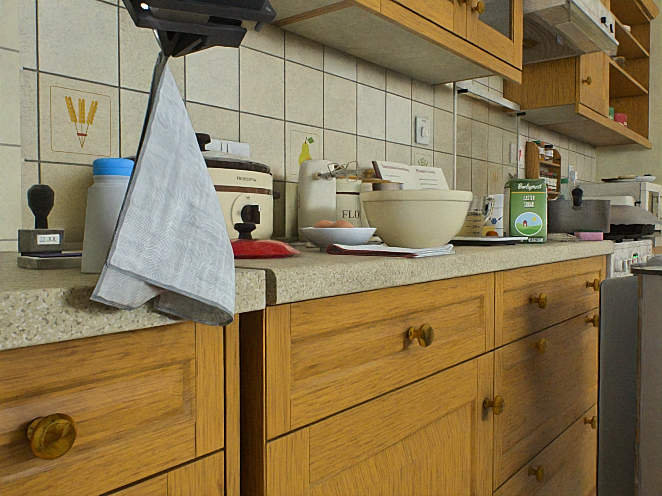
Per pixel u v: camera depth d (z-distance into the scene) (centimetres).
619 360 122.5
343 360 74.3
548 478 136.6
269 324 63.2
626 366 123.9
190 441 57.5
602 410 119.7
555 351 139.6
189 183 47.2
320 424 70.4
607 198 301.6
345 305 73.7
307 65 153.3
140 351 53.0
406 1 131.4
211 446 59.6
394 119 186.2
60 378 47.3
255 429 63.6
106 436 51.3
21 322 40.9
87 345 49.0
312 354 69.2
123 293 43.7
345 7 131.4
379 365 80.2
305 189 131.3
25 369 45.1
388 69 183.0
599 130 303.5
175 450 56.2
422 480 90.1
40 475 46.2
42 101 100.2
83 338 48.7
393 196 106.1
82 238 106.2
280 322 64.5
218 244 49.0
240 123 135.4
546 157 289.3
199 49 45.9
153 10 39.3
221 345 60.3
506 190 141.5
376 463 81.0
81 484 48.8
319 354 70.1
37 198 72.9
